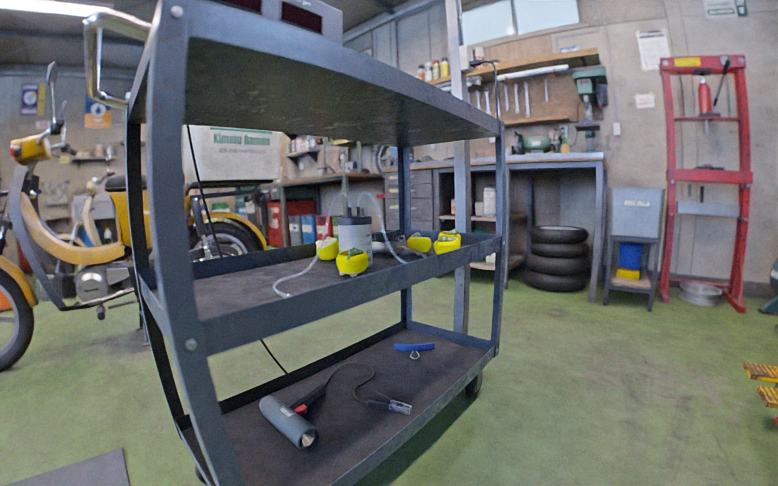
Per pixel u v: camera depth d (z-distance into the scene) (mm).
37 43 1973
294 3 368
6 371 740
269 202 4225
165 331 297
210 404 270
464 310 1034
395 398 698
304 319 362
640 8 1506
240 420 595
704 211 1354
